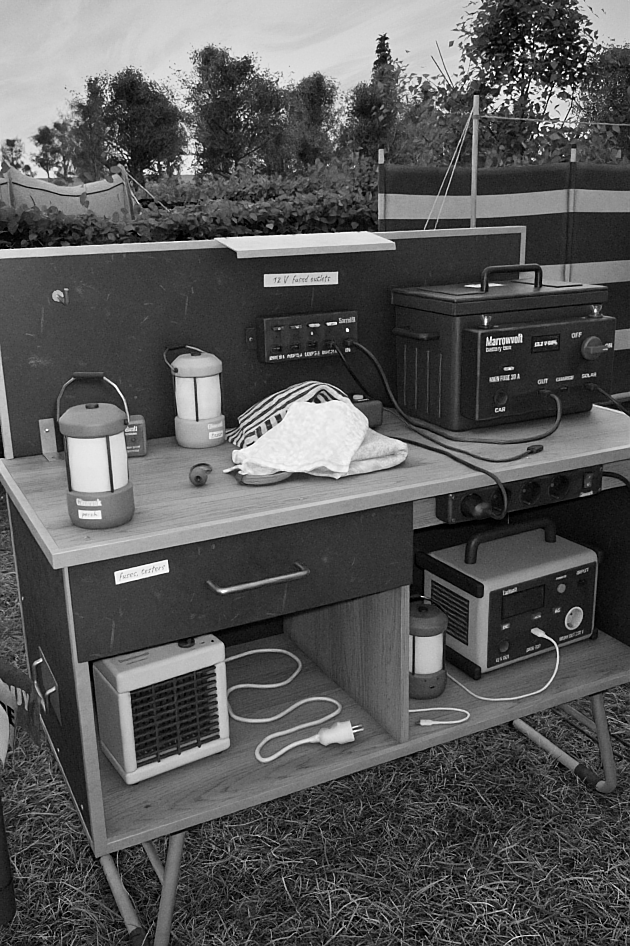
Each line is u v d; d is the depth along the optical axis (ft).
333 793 5.995
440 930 4.900
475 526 6.625
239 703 5.272
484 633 5.379
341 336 5.581
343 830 5.685
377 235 5.663
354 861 5.360
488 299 5.167
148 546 3.816
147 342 5.181
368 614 4.951
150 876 5.311
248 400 5.552
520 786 6.061
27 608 5.025
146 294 5.110
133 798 4.461
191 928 4.953
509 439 5.154
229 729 5.018
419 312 5.435
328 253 5.548
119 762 4.548
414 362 5.554
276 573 4.178
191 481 4.423
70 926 4.986
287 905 5.046
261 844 5.564
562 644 5.744
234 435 5.248
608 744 5.698
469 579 5.327
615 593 5.861
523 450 4.932
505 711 5.125
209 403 5.064
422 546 6.451
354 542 4.330
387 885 5.226
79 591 3.771
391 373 5.963
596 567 5.726
